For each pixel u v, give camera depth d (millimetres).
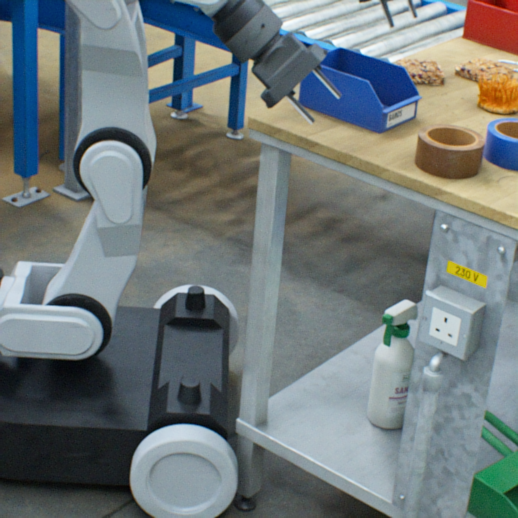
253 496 2507
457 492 2097
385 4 2337
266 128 2097
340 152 2017
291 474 2580
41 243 3373
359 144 2042
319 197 3775
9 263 3262
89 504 2444
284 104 2173
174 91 3793
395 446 2351
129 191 2300
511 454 2230
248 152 4031
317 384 2514
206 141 4082
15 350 2445
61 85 3678
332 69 2109
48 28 3645
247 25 1900
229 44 1927
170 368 2535
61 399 2447
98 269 2423
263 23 1906
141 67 2232
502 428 2295
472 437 2041
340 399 2474
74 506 2436
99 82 2254
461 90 2310
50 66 4579
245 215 3625
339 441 2350
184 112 4285
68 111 3545
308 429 2376
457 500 2103
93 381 2511
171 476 2368
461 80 2359
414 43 3217
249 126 2119
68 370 2538
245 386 2348
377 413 2389
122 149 2272
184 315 2681
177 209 3623
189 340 2634
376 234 3586
